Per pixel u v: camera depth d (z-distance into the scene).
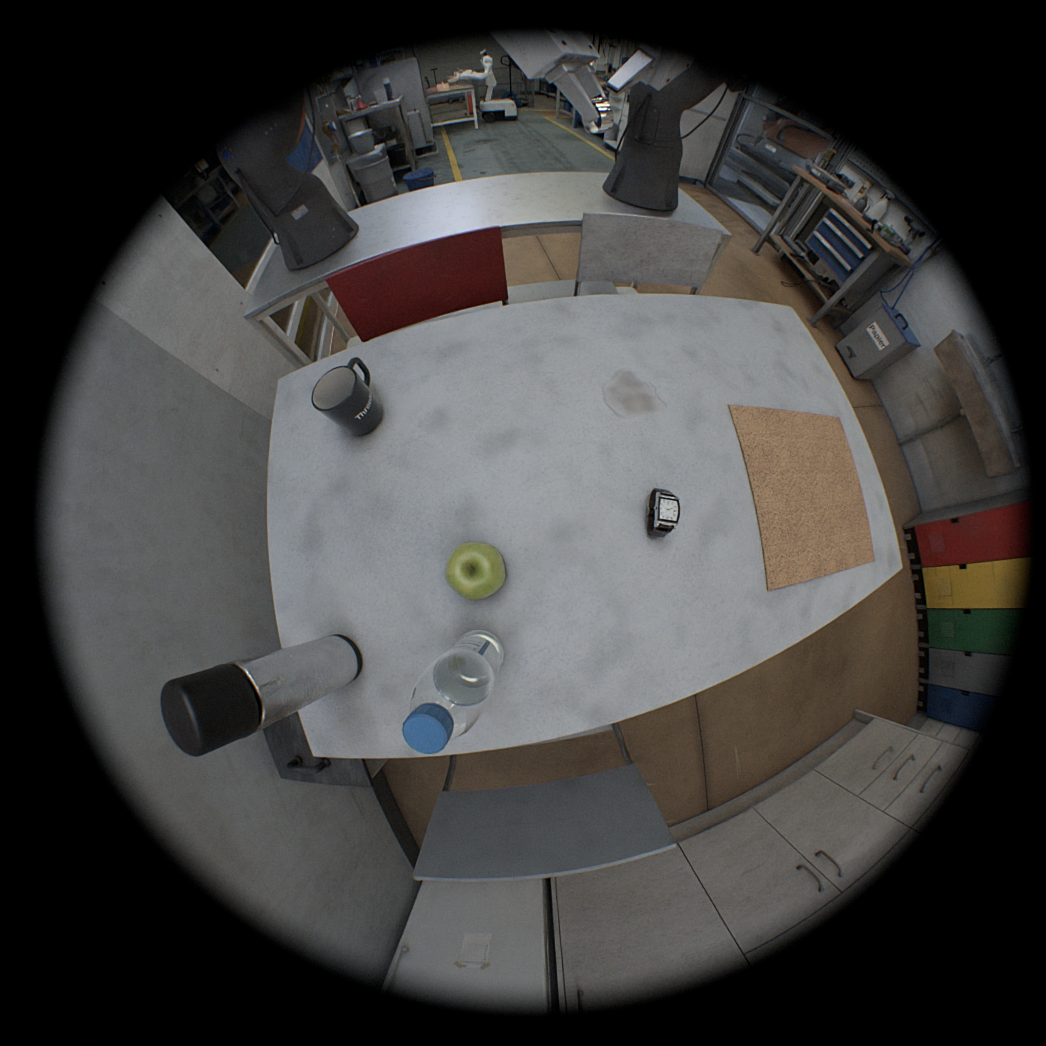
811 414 0.450
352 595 0.387
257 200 0.287
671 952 0.294
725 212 1.750
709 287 1.452
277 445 0.431
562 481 0.419
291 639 0.372
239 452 0.693
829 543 0.402
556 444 0.429
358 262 0.494
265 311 0.499
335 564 0.395
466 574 0.333
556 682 0.369
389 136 1.563
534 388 0.447
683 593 0.391
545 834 0.331
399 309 0.587
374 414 0.411
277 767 0.487
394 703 0.360
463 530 0.406
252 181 0.231
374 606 0.385
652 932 0.389
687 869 0.609
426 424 0.435
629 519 0.410
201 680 0.139
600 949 0.367
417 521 0.407
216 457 0.595
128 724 0.192
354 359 0.369
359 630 0.378
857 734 0.808
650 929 0.403
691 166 1.639
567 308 0.482
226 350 0.611
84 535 0.200
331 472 0.421
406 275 0.511
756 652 0.373
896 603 1.078
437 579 0.393
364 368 0.400
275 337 0.595
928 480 1.101
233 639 0.549
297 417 0.441
